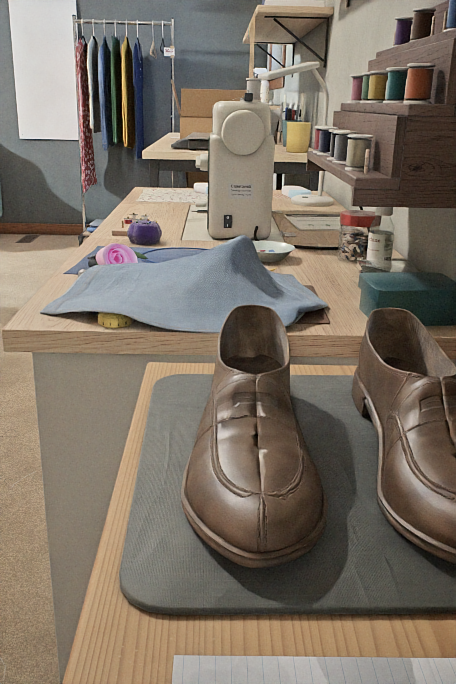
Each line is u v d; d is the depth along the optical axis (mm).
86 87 4538
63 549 930
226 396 458
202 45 4705
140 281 917
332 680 311
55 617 972
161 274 910
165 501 439
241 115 1223
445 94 764
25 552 1555
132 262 1075
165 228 1450
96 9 4617
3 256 4415
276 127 2874
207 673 313
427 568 381
